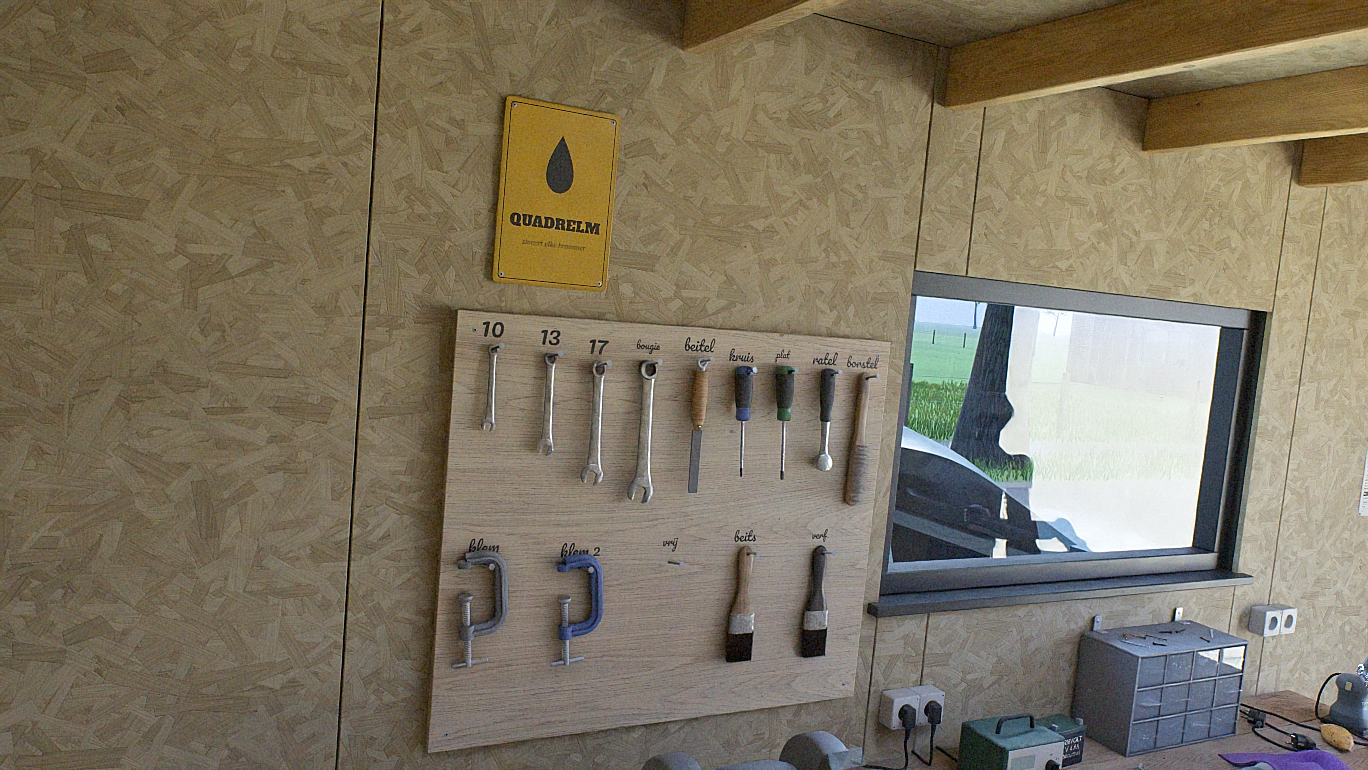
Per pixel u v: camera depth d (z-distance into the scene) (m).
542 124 1.625
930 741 2.115
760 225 1.843
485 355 1.609
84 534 1.399
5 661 1.373
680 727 1.890
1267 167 2.496
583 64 1.652
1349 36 1.333
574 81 1.648
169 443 1.434
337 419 1.538
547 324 1.651
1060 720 2.208
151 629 1.452
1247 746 2.371
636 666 1.804
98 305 1.374
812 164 1.880
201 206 1.418
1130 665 2.246
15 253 1.324
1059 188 2.178
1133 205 2.291
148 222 1.390
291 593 1.536
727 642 1.889
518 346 1.633
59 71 1.323
